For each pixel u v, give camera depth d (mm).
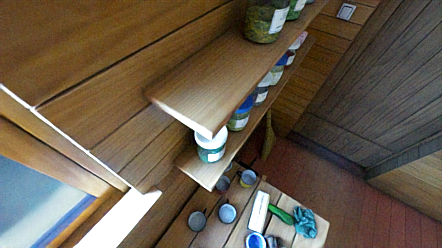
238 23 448
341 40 1113
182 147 547
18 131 238
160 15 252
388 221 1579
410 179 1479
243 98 292
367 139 1639
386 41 1116
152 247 825
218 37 402
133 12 218
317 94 1627
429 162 1299
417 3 945
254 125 628
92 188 407
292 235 858
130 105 288
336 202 1659
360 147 1740
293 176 1794
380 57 1187
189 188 861
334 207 1631
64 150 285
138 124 326
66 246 413
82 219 430
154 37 262
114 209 464
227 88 301
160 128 394
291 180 1768
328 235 1496
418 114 1278
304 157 1928
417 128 1346
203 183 499
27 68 162
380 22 1075
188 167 525
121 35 220
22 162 260
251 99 536
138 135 342
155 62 287
